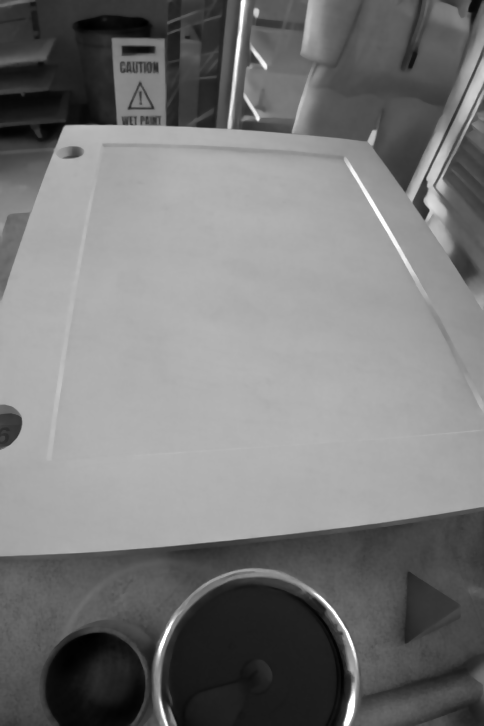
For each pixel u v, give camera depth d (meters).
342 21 0.662
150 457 0.247
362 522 0.238
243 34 0.759
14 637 0.270
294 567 0.325
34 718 0.241
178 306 0.329
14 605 0.283
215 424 0.270
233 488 0.242
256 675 0.140
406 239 0.420
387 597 0.318
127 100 2.020
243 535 0.226
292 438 0.270
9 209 1.817
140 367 0.289
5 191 1.901
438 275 0.390
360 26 0.678
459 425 0.292
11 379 0.267
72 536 0.215
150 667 0.210
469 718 0.265
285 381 0.297
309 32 0.698
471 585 0.328
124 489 0.234
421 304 0.366
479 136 0.669
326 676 0.144
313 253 0.391
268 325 0.328
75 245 0.352
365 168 0.507
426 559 0.339
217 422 0.271
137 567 0.309
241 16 0.731
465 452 0.275
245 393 0.287
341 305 0.352
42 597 0.289
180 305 0.329
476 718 0.258
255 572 0.156
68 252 0.346
